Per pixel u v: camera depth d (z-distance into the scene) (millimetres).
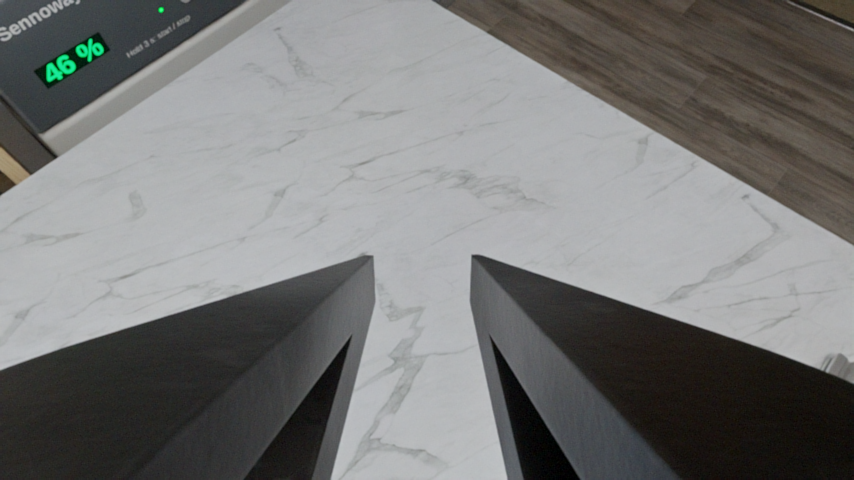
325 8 770
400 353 536
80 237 601
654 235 594
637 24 1834
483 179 631
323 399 79
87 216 614
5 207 621
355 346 91
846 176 1539
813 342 536
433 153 649
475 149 651
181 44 839
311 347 67
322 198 621
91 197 626
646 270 574
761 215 604
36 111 729
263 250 591
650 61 1755
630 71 1736
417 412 509
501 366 83
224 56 728
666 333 56
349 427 504
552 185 626
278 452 73
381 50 730
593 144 652
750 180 1537
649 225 599
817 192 1515
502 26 1839
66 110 758
